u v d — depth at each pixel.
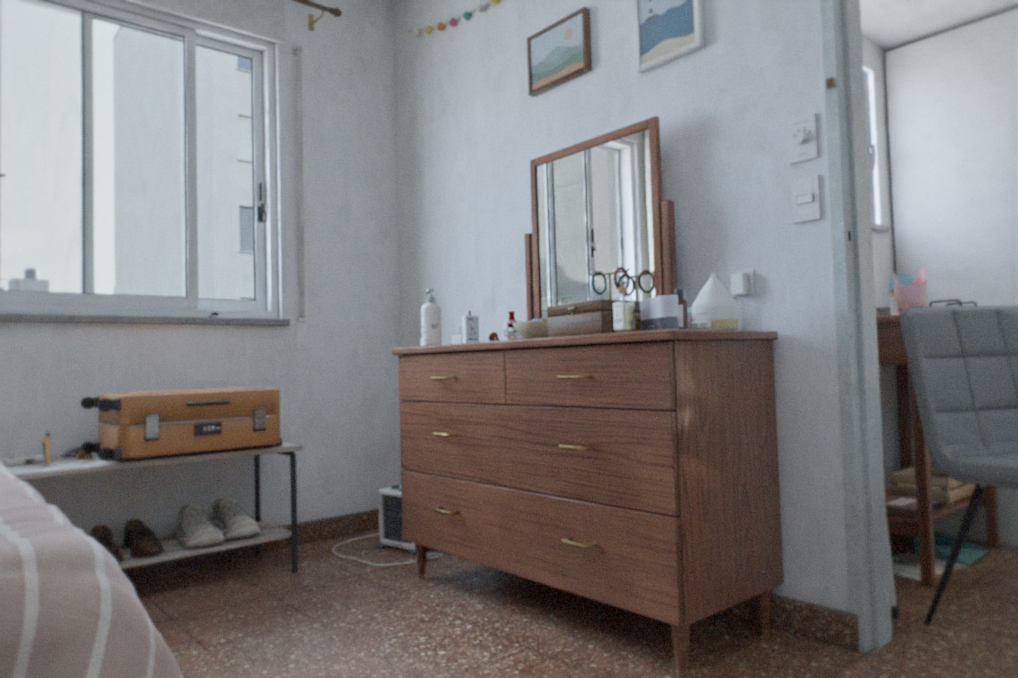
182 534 2.493
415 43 3.292
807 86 1.863
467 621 2.035
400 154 3.386
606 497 1.757
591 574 1.794
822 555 1.826
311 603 2.232
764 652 1.762
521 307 2.719
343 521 3.127
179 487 2.708
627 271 2.131
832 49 1.808
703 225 2.102
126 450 2.189
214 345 2.819
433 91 3.178
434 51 3.173
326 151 3.177
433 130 3.176
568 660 1.748
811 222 1.853
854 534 1.760
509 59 2.780
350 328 3.210
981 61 2.737
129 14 2.712
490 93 2.869
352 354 3.210
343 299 3.194
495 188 2.842
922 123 2.895
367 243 3.288
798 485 1.876
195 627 2.051
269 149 3.035
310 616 2.114
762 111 1.960
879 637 1.766
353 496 3.177
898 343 2.282
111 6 2.669
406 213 3.343
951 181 2.814
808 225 1.859
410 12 3.325
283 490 2.971
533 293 2.540
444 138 3.111
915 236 2.913
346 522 3.136
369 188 3.309
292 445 2.583
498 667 1.720
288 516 2.979
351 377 3.201
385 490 2.896
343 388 3.172
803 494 1.865
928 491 2.215
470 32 2.972
